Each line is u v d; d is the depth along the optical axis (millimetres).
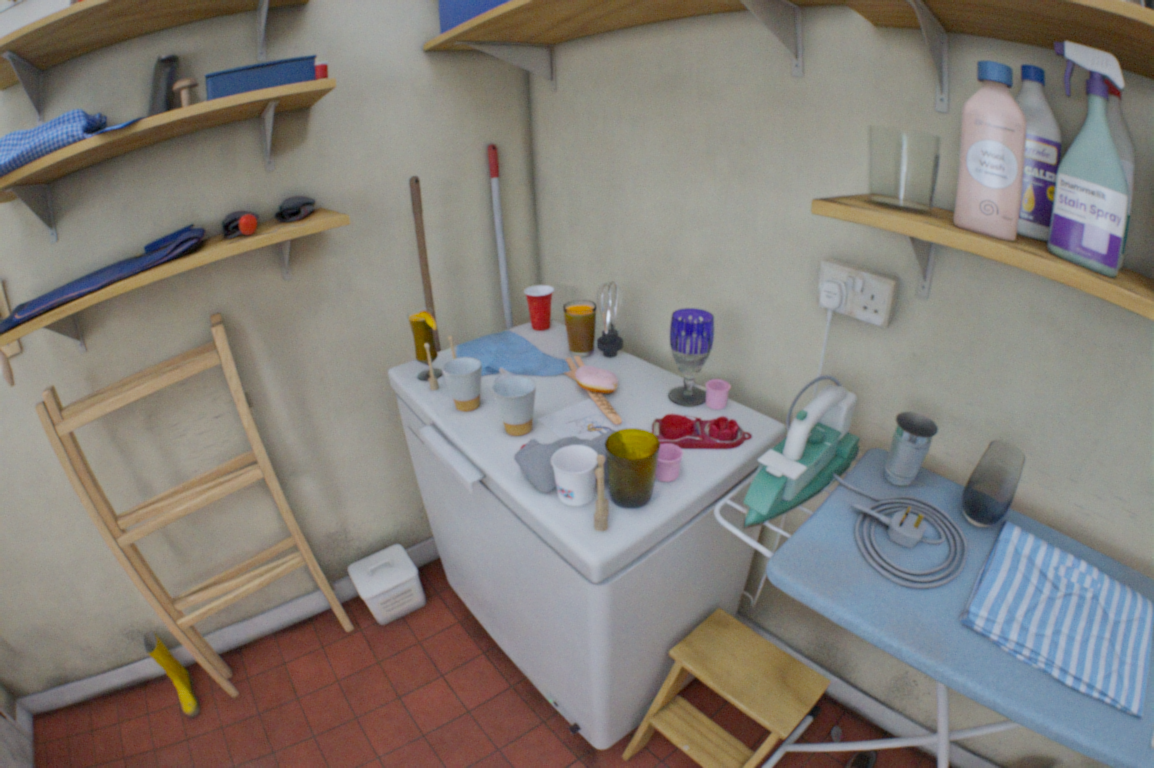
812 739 989
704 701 1161
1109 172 293
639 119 1087
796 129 805
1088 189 323
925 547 563
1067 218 361
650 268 1225
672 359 1265
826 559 578
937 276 689
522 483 804
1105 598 363
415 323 1072
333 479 1355
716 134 945
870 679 991
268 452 1194
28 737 478
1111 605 348
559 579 768
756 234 958
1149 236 354
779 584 570
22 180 423
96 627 854
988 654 383
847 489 697
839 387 747
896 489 681
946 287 681
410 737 1053
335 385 1280
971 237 438
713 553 899
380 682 1210
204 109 627
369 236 1213
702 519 808
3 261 543
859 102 689
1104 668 276
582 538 689
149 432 939
